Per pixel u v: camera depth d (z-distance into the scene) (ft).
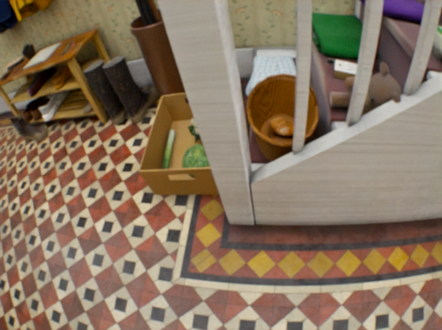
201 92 1.537
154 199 3.434
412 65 1.264
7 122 5.758
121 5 3.656
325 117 2.699
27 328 2.362
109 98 4.087
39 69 3.560
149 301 2.602
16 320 2.426
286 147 2.285
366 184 2.104
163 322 2.435
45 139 4.748
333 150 1.815
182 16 1.144
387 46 2.325
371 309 2.132
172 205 3.338
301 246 2.750
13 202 3.831
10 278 2.870
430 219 2.538
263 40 4.020
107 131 4.457
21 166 4.399
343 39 2.619
